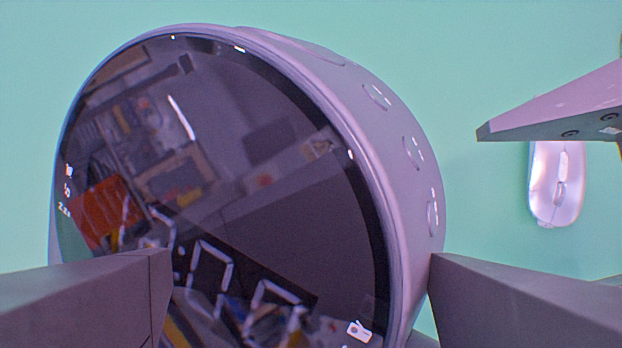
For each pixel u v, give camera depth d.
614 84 0.125
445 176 0.293
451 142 0.301
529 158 0.307
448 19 0.336
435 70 0.317
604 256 0.303
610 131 0.152
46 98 0.254
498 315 0.071
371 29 0.317
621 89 0.123
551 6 0.375
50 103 0.254
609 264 0.302
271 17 0.303
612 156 0.335
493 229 0.289
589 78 0.131
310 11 0.311
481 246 0.283
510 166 0.306
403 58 0.314
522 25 0.355
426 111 0.305
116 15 0.281
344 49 0.306
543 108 0.139
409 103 0.304
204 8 0.295
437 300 0.107
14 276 0.059
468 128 0.308
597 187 0.321
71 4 0.277
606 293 0.055
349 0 0.321
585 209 0.311
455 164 0.297
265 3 0.306
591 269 0.297
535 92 0.333
